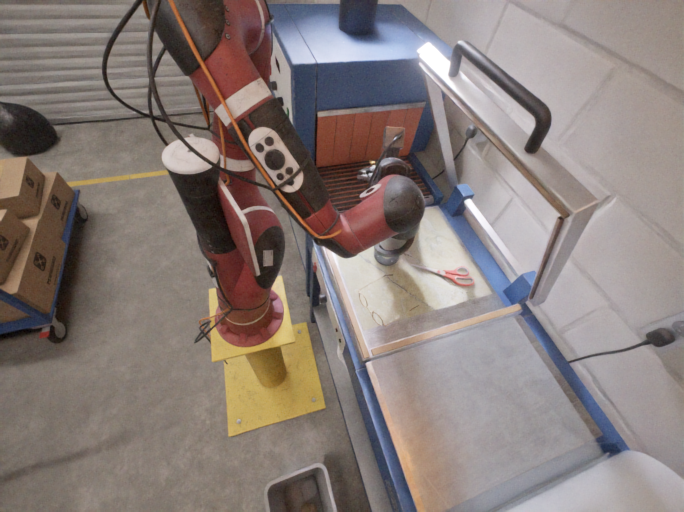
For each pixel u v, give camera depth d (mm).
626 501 542
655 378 723
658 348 665
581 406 777
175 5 375
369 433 818
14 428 1337
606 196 744
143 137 2551
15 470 1257
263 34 514
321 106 1028
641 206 682
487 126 561
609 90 695
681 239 629
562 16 757
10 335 1557
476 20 1005
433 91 801
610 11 664
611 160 719
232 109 435
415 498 638
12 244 1360
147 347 1584
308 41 992
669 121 610
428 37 1108
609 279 776
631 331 752
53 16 2050
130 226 2016
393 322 900
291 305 1795
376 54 982
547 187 473
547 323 980
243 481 1304
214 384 1512
